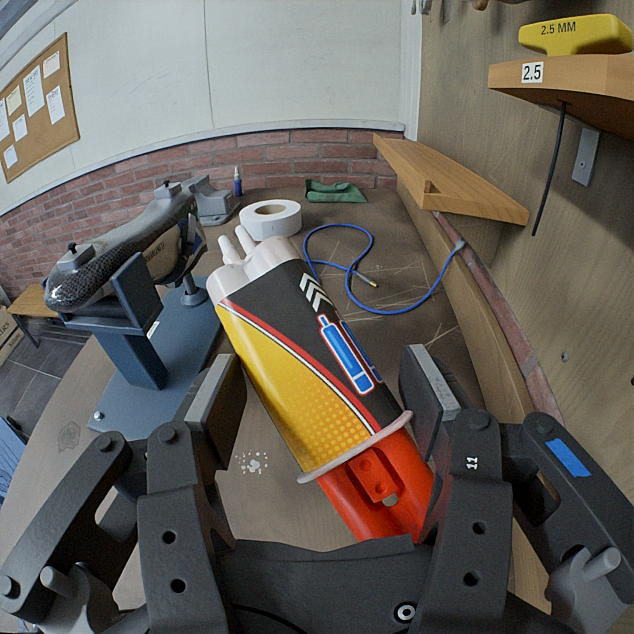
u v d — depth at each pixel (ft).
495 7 0.442
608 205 0.352
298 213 2.141
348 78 2.747
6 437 2.634
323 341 0.307
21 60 1.453
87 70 2.227
